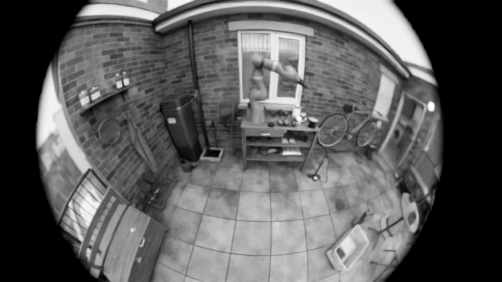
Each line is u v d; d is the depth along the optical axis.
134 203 0.939
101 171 0.559
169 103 1.446
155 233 0.763
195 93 1.633
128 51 0.690
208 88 1.676
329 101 1.508
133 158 1.061
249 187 1.628
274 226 1.099
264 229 1.081
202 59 1.414
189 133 1.802
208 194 1.531
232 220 1.205
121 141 0.879
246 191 1.576
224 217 1.240
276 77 1.515
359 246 0.426
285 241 0.910
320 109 1.619
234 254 0.831
